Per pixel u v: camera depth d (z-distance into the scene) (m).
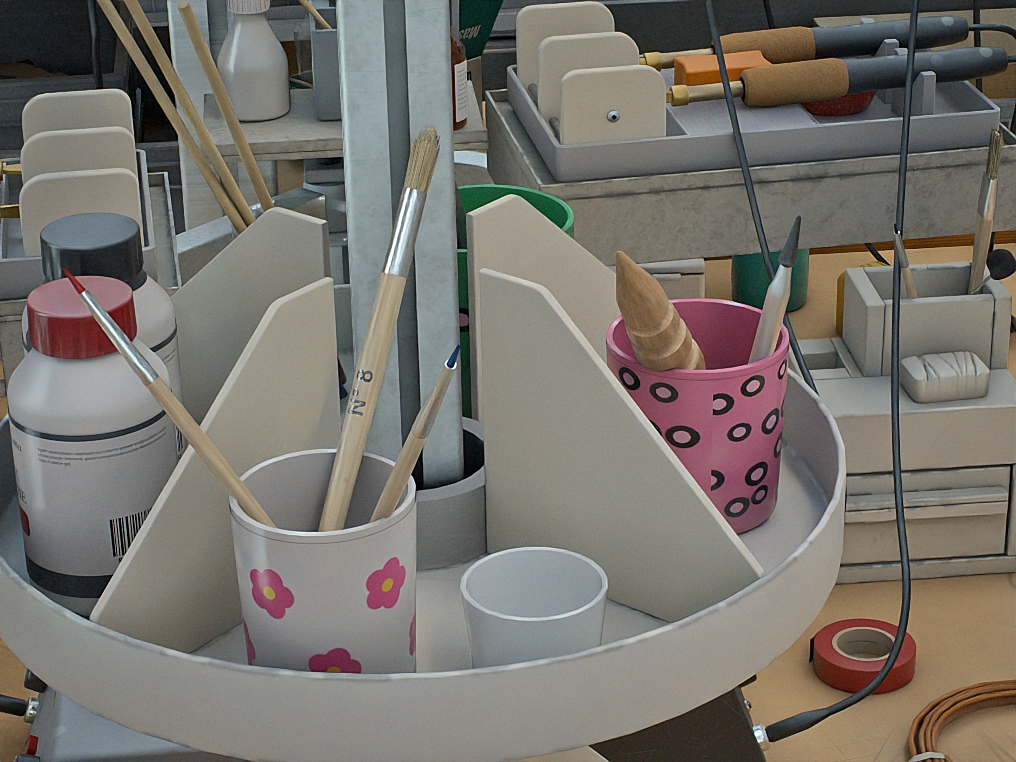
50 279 0.944
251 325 0.998
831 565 0.920
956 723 1.567
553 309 0.886
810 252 2.330
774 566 0.940
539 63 1.826
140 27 0.995
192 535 0.875
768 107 1.836
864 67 1.826
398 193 0.910
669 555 0.891
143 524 0.858
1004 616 1.687
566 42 1.823
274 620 0.824
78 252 0.931
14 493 1.006
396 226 0.856
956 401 1.689
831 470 0.975
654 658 0.835
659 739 1.473
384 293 0.853
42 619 0.864
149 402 0.888
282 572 0.812
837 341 1.784
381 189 0.896
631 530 0.899
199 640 0.892
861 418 1.675
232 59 1.903
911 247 2.339
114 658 0.842
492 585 0.872
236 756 0.833
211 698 0.826
